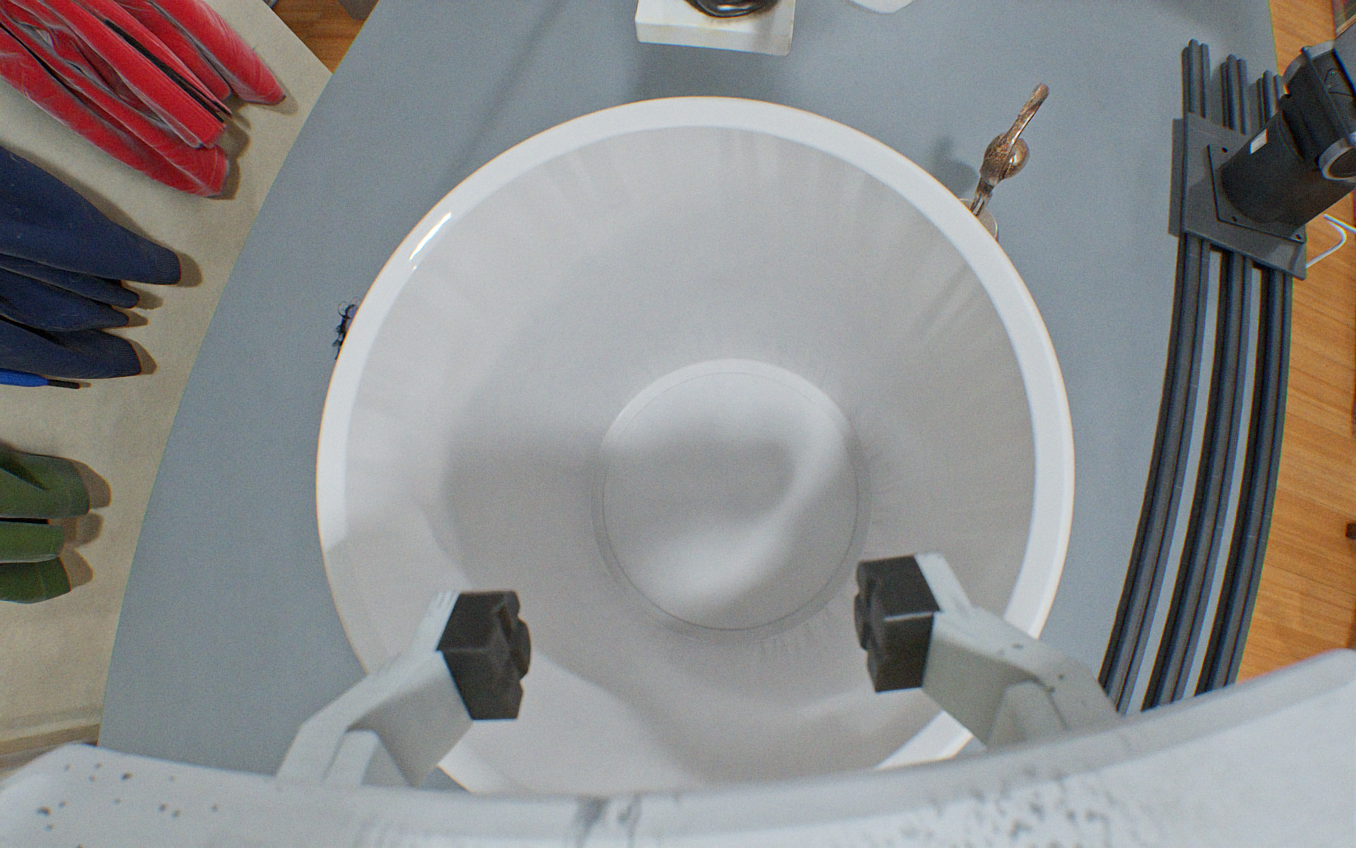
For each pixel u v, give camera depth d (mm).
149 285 846
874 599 96
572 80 559
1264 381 401
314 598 495
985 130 489
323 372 537
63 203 571
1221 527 382
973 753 60
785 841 53
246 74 800
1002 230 470
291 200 587
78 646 834
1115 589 406
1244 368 400
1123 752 55
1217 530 382
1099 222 459
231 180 936
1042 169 475
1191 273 420
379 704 81
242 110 901
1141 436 424
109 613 896
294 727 475
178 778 59
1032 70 494
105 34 555
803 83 522
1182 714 57
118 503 884
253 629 499
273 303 563
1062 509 182
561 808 58
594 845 54
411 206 557
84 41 553
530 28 582
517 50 578
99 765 59
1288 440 1193
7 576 632
